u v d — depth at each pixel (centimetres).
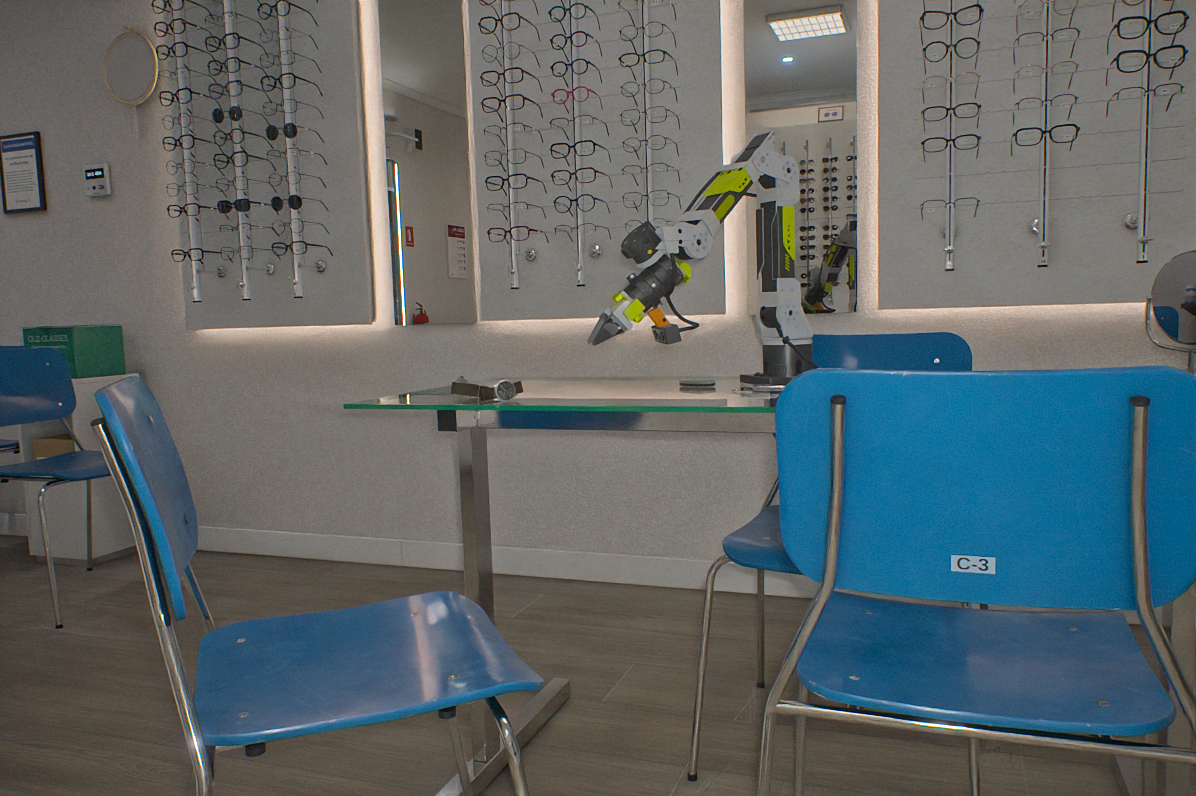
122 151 353.2
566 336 296.9
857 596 135.9
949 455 91.5
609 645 243.4
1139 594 88.9
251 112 319.7
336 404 330.9
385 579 311.1
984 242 242.7
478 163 291.5
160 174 347.9
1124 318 241.1
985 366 254.1
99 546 342.2
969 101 240.4
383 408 159.4
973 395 88.4
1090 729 94.2
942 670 110.5
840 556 99.9
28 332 341.4
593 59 274.7
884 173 249.5
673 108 267.8
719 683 216.6
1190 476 86.4
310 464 337.8
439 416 161.3
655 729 194.0
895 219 249.8
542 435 303.6
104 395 91.7
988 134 239.6
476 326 307.9
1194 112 223.3
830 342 198.3
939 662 113.1
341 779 177.2
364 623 133.0
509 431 307.7
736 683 216.3
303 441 337.8
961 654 115.8
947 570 95.3
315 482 337.8
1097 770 171.6
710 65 262.8
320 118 310.1
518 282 277.3
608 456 296.2
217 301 333.6
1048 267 238.0
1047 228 224.7
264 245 323.7
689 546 289.8
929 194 246.1
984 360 254.0
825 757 179.8
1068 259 236.2
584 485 300.2
